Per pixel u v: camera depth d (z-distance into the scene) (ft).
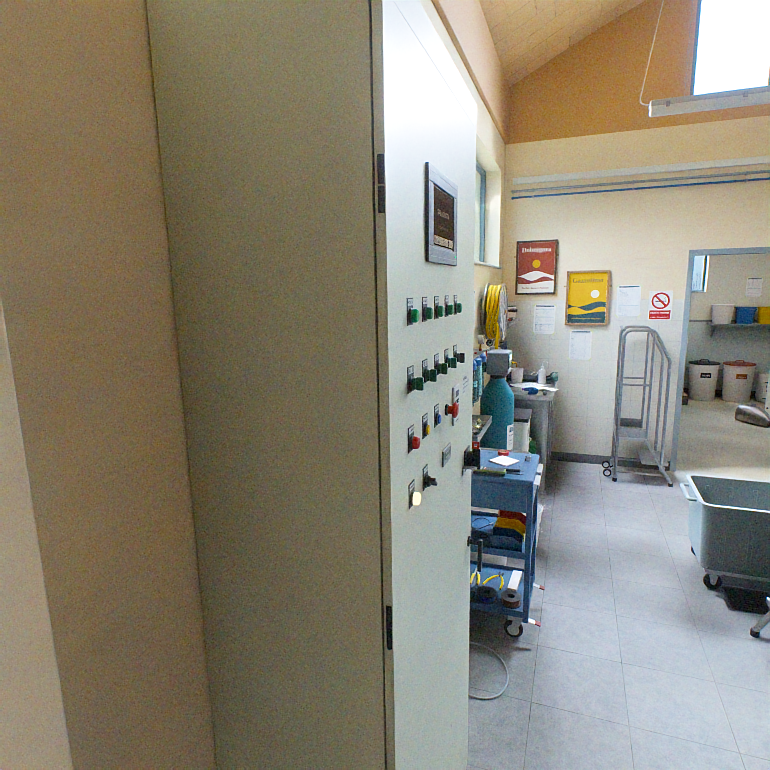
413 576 3.608
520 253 17.391
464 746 5.985
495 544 8.867
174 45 3.008
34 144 2.460
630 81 15.475
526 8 12.749
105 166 2.831
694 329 27.935
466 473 5.301
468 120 4.595
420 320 3.473
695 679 8.013
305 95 2.793
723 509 9.902
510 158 16.991
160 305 3.252
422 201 3.387
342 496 3.167
